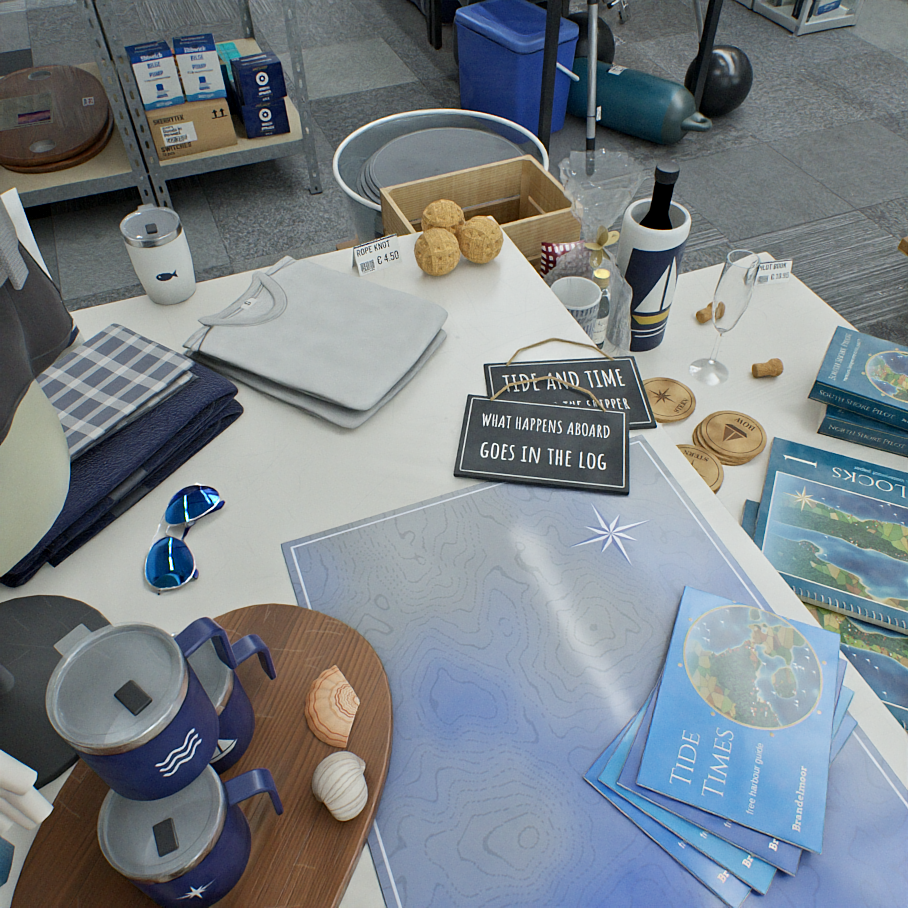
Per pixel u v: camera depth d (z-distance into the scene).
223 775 0.675
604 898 0.626
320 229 2.593
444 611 0.798
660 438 0.959
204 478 0.920
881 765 0.694
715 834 0.647
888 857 0.645
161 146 2.466
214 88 2.453
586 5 3.894
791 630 0.764
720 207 2.669
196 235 2.574
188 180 2.805
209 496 0.885
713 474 1.181
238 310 1.086
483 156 1.748
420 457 0.940
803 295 1.485
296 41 2.369
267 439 0.961
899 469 1.200
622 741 0.701
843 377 1.216
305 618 0.774
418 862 0.644
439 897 0.627
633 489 0.902
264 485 0.913
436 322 1.049
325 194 2.737
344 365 0.998
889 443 1.209
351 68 3.421
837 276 2.408
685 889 0.630
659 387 1.307
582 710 0.729
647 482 0.909
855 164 2.854
